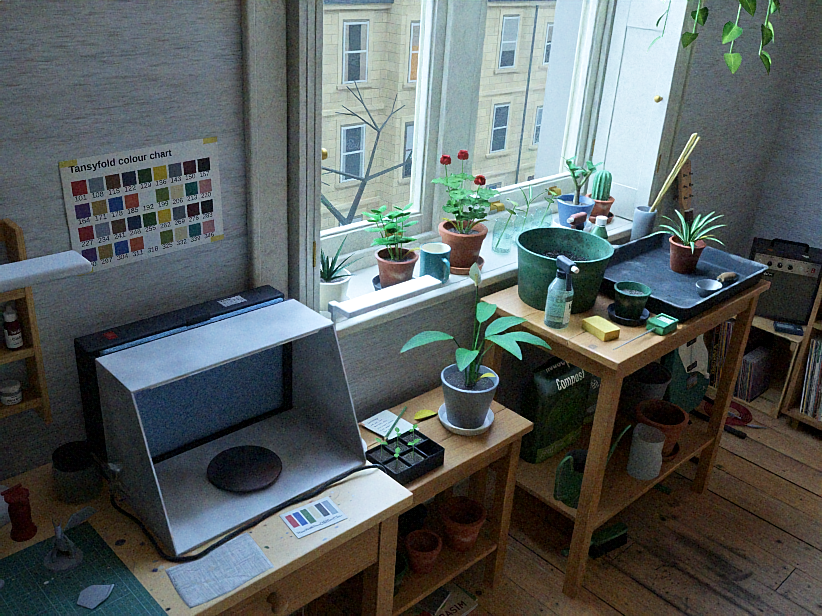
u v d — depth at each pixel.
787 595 2.376
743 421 3.232
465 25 2.180
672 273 2.478
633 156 2.698
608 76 2.685
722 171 3.113
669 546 2.538
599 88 2.719
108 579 1.263
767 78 3.100
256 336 1.465
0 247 1.324
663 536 2.579
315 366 1.619
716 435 2.682
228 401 1.609
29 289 1.320
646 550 2.514
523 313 2.159
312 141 1.635
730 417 3.247
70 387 1.503
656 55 2.546
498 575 2.313
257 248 1.660
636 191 2.719
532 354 2.612
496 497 2.203
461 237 2.189
